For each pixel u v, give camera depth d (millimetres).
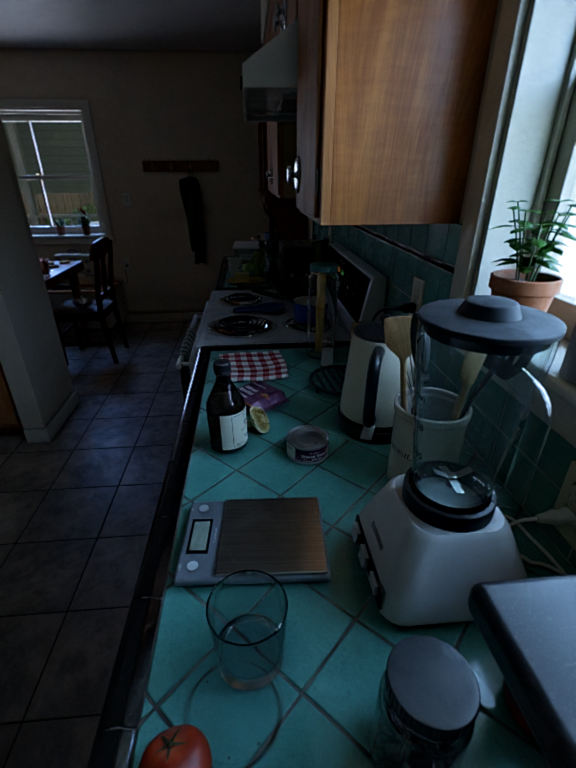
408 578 483
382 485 753
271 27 1935
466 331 374
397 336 670
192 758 357
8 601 1552
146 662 480
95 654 1378
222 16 2748
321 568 568
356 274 1488
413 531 486
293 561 578
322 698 447
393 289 1285
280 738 416
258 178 3978
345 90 761
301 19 942
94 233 4313
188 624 522
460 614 501
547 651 178
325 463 812
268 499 689
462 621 507
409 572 482
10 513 1957
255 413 913
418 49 742
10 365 2257
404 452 699
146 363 3517
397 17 719
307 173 949
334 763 398
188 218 4003
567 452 593
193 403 1016
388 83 761
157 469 2246
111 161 3814
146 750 371
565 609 195
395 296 1269
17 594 1578
